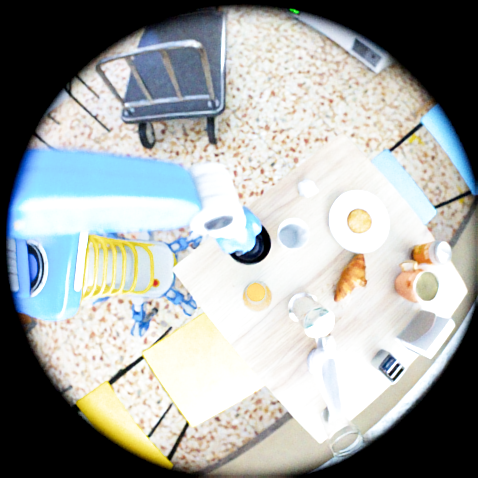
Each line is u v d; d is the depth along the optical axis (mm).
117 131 1473
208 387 823
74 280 438
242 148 1433
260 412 1226
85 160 162
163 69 1203
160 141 1452
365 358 564
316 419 545
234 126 1455
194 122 1465
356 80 1494
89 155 166
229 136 1446
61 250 420
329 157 637
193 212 229
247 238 380
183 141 1448
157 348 846
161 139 1454
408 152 1414
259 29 1577
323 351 474
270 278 597
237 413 1228
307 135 1437
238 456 1112
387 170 920
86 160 163
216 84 1178
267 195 626
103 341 1293
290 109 1465
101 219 179
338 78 1497
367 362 562
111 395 598
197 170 248
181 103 1166
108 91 1525
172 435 1212
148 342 1290
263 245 594
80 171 156
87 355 1282
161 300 1321
